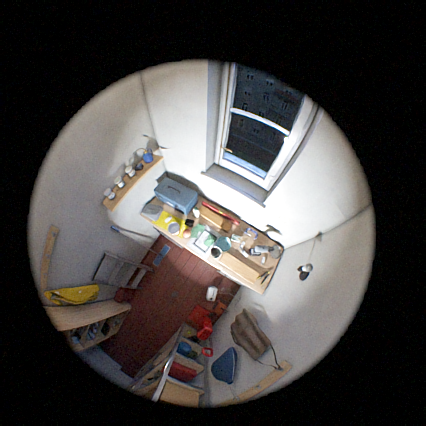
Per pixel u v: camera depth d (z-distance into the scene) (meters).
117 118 0.387
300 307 0.486
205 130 0.577
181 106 0.447
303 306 0.467
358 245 0.206
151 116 0.584
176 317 1.716
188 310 1.762
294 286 0.681
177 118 0.554
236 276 1.090
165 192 1.147
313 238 0.722
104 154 0.521
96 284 0.998
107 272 1.183
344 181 0.236
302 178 0.468
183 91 0.326
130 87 0.209
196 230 1.216
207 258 1.143
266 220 1.019
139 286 1.863
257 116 0.401
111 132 0.441
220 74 0.194
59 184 0.298
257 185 0.925
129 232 1.295
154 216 1.237
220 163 0.921
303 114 0.196
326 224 0.536
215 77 0.212
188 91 0.321
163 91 0.334
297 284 0.660
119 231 1.071
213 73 0.176
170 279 1.919
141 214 1.283
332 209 0.423
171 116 0.549
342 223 0.398
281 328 0.505
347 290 0.191
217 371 0.483
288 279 0.809
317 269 0.527
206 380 0.483
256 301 1.078
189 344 1.148
